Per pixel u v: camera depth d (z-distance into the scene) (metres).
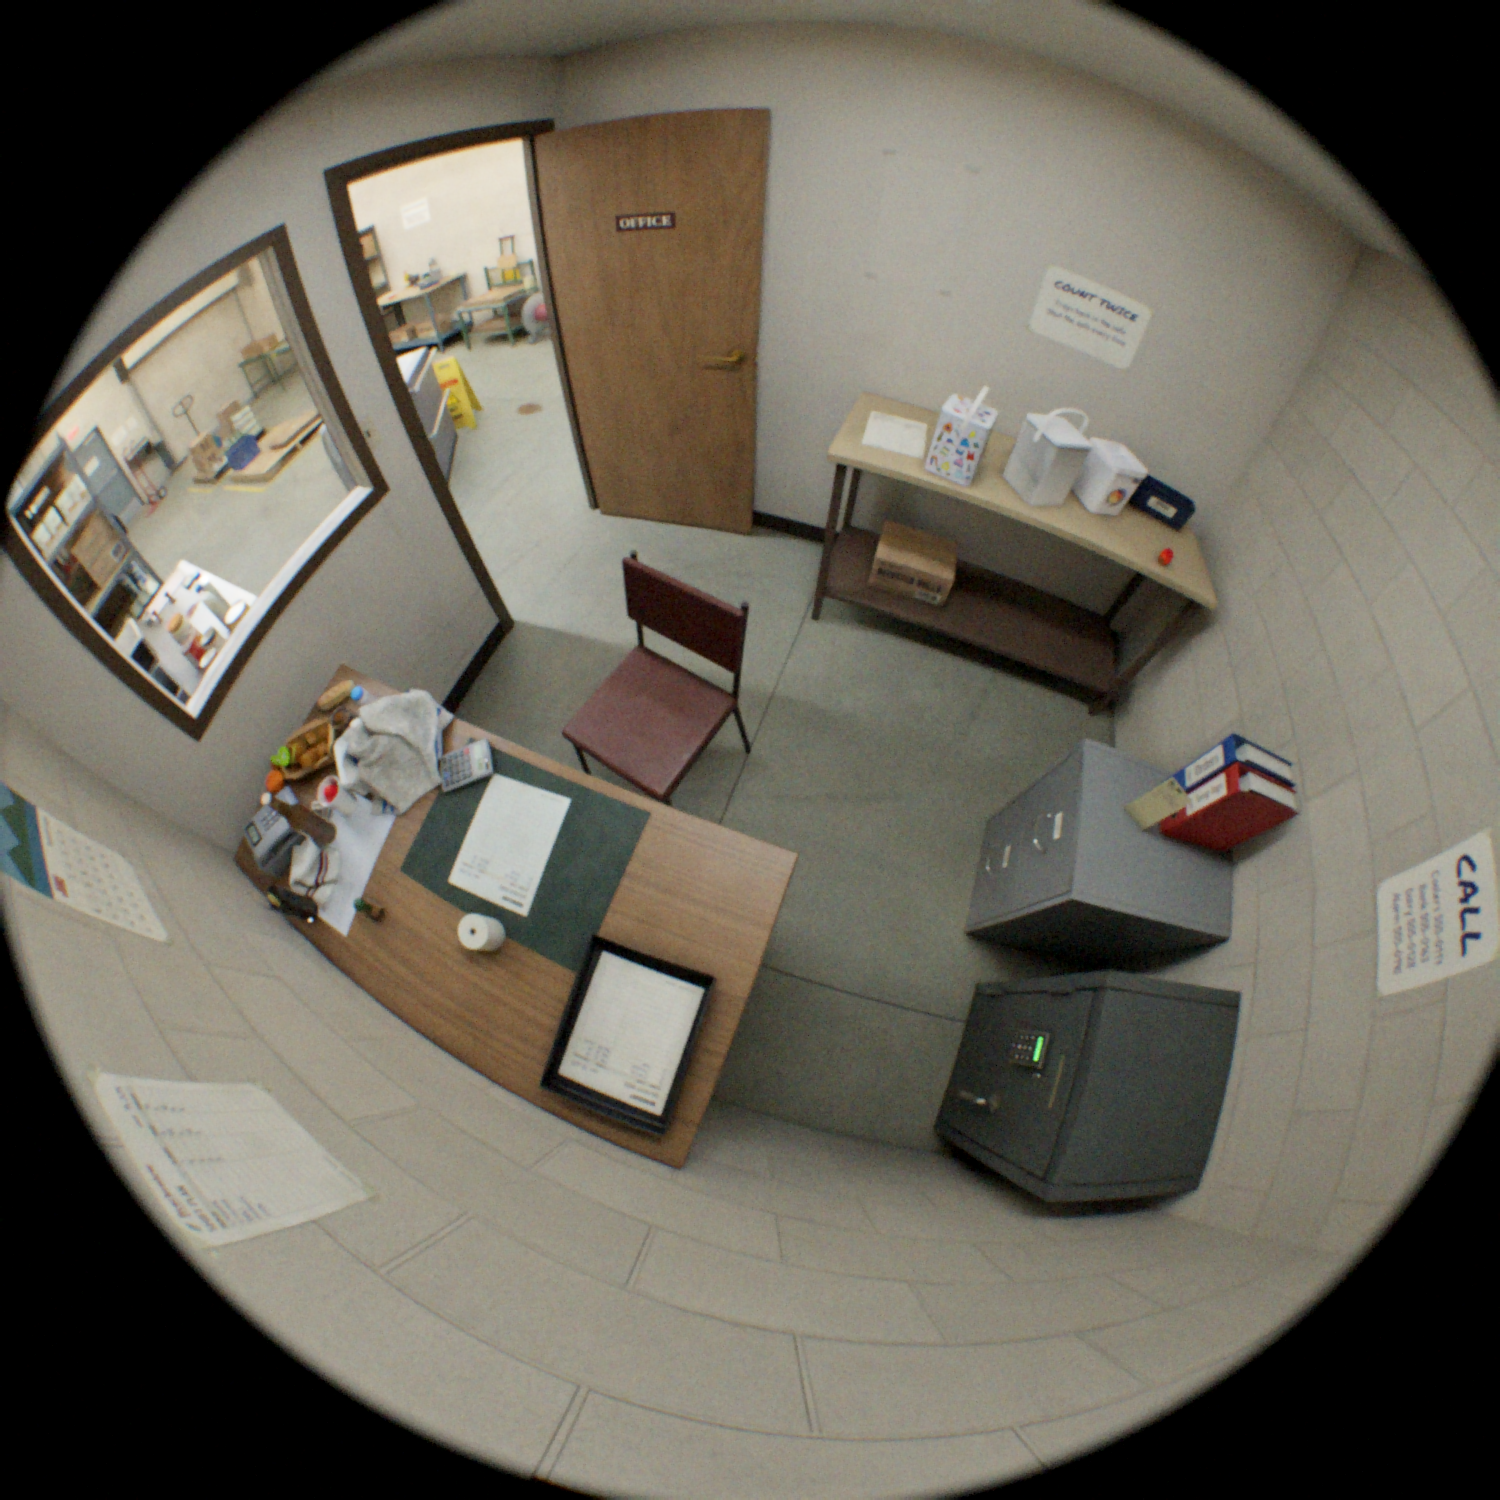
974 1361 0.229
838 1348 0.271
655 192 1.116
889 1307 0.372
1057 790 1.363
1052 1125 0.808
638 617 1.475
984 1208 0.800
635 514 2.594
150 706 0.628
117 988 0.179
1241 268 0.713
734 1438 0.110
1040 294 1.195
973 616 2.146
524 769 1.118
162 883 0.468
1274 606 1.136
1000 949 1.664
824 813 1.896
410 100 0.377
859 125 0.850
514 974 0.900
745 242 1.281
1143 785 1.223
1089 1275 0.412
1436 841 0.399
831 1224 0.647
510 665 2.139
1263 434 1.152
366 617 1.380
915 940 1.680
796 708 2.105
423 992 0.851
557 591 2.358
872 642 2.290
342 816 1.016
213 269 0.303
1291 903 0.818
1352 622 0.770
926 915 1.724
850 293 1.447
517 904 0.969
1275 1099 0.569
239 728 0.957
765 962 1.627
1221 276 0.786
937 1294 0.408
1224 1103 0.719
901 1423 0.132
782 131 0.921
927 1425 0.124
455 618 1.844
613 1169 0.644
